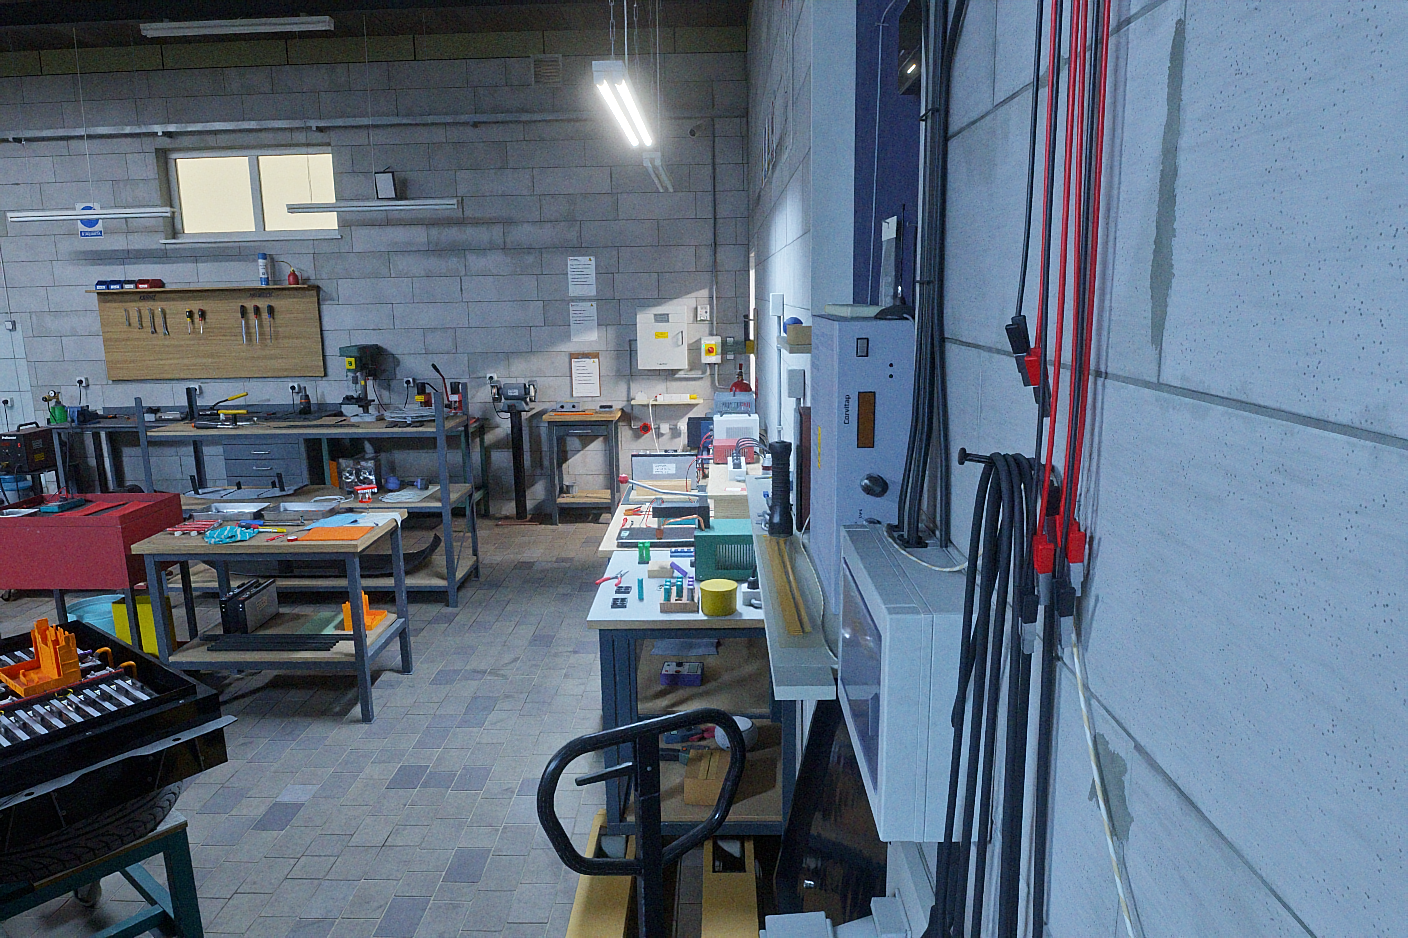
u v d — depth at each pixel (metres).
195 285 7.173
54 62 6.848
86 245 7.124
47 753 1.902
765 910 2.648
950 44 0.862
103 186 7.031
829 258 2.239
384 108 6.881
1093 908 0.566
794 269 2.795
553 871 2.843
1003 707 0.751
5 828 1.843
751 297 6.830
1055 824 0.633
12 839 1.864
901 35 1.447
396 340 7.232
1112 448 0.537
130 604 3.842
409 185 6.992
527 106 6.860
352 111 6.890
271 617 4.267
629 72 6.799
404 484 5.471
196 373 7.277
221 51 6.815
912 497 0.952
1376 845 0.317
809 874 2.253
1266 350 0.382
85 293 7.201
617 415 6.983
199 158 7.131
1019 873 0.653
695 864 2.869
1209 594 0.430
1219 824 0.421
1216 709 0.424
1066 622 0.564
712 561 2.899
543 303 7.156
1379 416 0.314
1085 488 0.578
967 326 0.854
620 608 2.688
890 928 1.044
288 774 3.440
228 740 3.711
